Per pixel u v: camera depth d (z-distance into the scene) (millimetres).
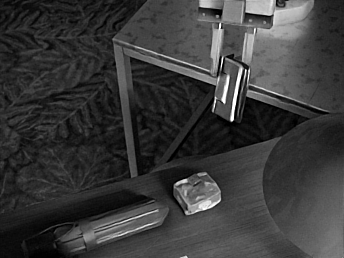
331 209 857
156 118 2662
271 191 918
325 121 955
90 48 2934
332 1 1800
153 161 2529
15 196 2457
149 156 2545
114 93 2757
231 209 1266
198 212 1266
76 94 2765
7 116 2708
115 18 3051
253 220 1248
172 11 1801
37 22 3064
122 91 1864
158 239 1233
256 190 1291
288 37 1717
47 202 1296
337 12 1771
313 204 870
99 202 1291
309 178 884
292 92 1596
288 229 883
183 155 2540
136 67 2846
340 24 1740
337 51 1677
